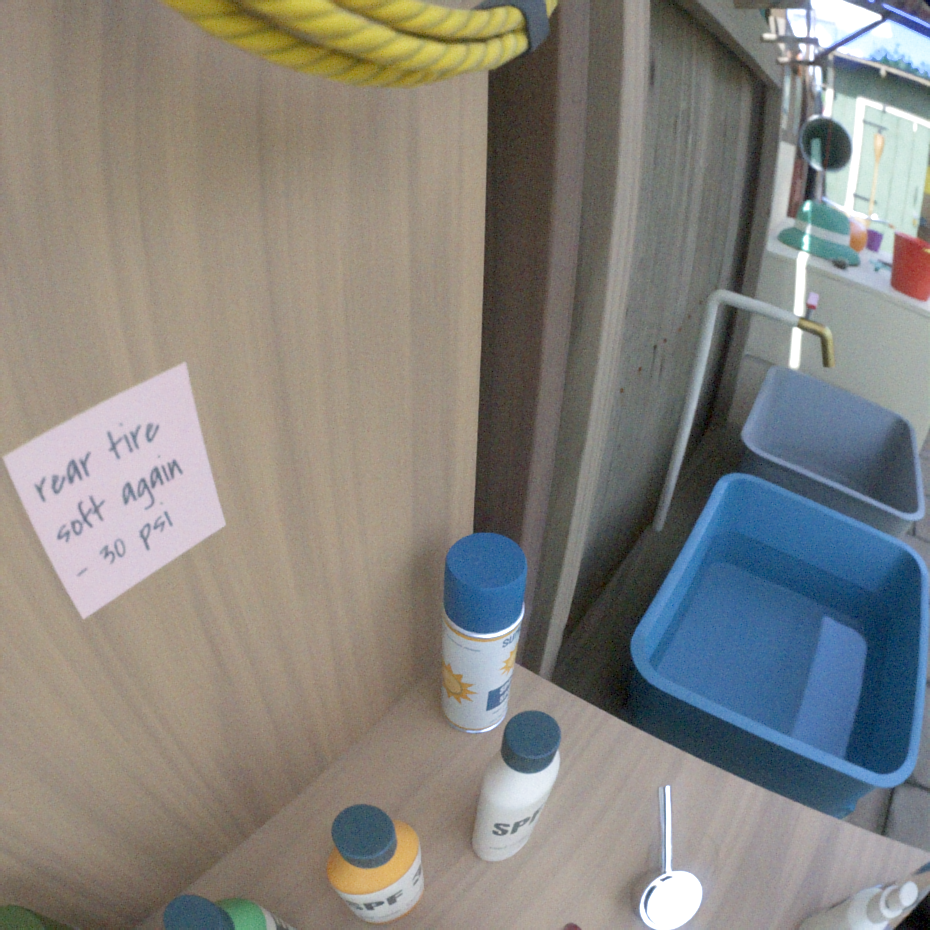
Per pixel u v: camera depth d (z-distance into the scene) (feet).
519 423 1.321
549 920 0.941
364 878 0.711
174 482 0.675
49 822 0.608
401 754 1.327
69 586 0.581
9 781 0.538
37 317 0.460
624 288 1.391
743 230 4.019
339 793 1.225
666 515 3.739
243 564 0.829
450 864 1.074
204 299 0.624
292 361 0.775
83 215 0.460
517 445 1.355
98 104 0.417
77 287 0.486
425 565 1.295
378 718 1.397
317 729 1.170
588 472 1.654
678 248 2.532
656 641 2.332
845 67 11.737
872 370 3.915
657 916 0.863
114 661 0.670
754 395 4.812
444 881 1.036
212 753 0.901
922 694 1.602
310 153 0.658
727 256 3.664
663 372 3.016
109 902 0.749
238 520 0.793
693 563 2.544
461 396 1.163
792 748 1.559
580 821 1.154
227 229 0.611
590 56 1.035
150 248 0.540
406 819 1.173
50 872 0.614
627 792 1.209
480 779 1.267
